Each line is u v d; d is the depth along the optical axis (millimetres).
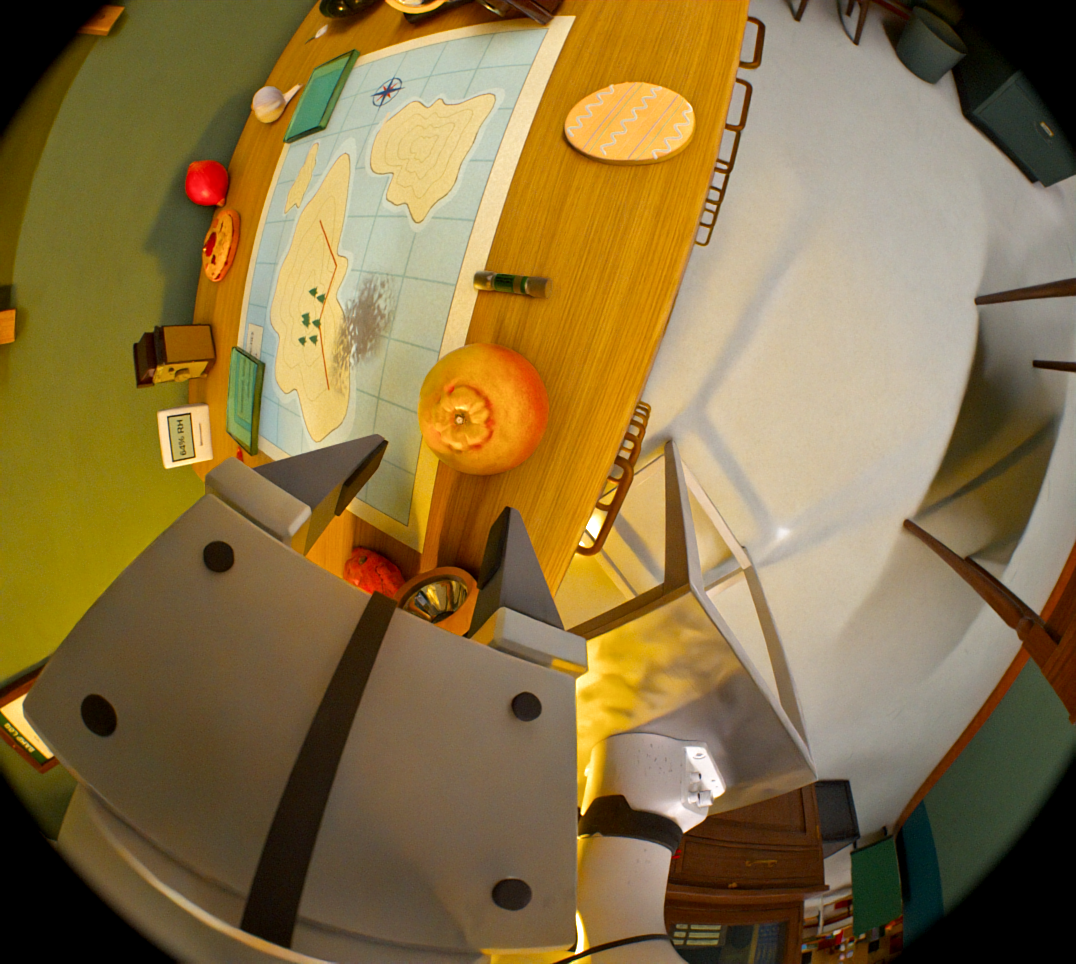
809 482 913
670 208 186
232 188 325
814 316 811
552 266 220
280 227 296
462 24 182
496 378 183
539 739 55
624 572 1180
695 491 918
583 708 372
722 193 509
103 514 328
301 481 84
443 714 51
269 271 313
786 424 909
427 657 59
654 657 326
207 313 384
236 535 53
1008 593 412
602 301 215
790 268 804
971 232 462
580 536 257
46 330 162
